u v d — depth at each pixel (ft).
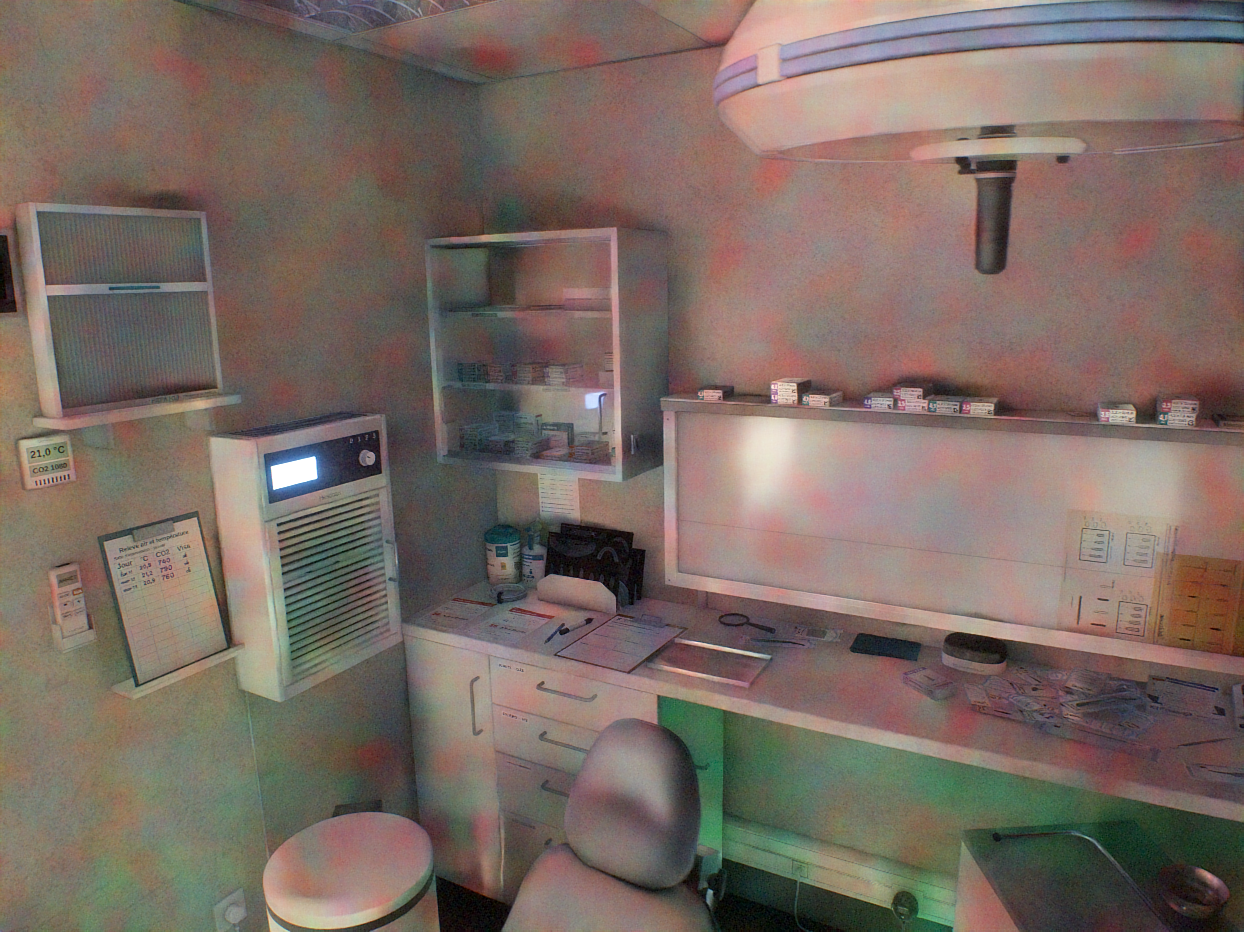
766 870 8.208
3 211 4.784
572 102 7.890
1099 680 6.380
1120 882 4.847
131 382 5.392
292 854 5.807
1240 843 6.289
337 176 6.934
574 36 6.791
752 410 7.110
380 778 7.949
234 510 6.087
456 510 8.621
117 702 5.642
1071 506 6.133
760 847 8.193
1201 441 5.583
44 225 4.842
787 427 7.079
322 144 6.769
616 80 7.637
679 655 7.114
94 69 5.153
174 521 5.907
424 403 8.082
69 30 4.994
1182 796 4.988
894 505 6.766
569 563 8.303
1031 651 6.811
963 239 6.498
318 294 6.875
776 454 7.170
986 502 6.420
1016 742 5.632
